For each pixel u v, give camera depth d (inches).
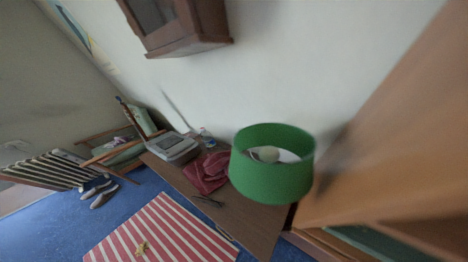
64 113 42.58
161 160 28.33
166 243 30.35
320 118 13.77
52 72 37.80
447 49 4.29
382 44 7.88
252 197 10.79
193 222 33.83
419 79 4.96
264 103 16.37
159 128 65.82
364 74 9.33
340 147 10.68
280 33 10.17
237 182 11.28
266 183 8.69
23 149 38.98
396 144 4.50
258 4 9.58
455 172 2.54
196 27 9.55
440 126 3.27
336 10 7.86
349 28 8.11
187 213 36.20
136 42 21.29
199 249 28.61
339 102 11.60
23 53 33.32
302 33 9.47
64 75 39.67
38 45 34.51
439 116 3.43
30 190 52.28
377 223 5.32
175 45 11.27
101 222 36.94
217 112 24.06
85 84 43.77
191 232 31.79
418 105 4.36
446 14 5.25
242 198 18.14
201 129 24.31
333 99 11.68
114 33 22.80
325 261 17.73
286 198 9.78
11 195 50.99
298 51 10.41
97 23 23.34
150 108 46.76
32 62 34.76
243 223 15.29
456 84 3.39
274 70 12.58
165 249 29.35
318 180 12.54
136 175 52.89
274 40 10.73
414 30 6.96
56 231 36.14
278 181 8.29
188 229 32.47
